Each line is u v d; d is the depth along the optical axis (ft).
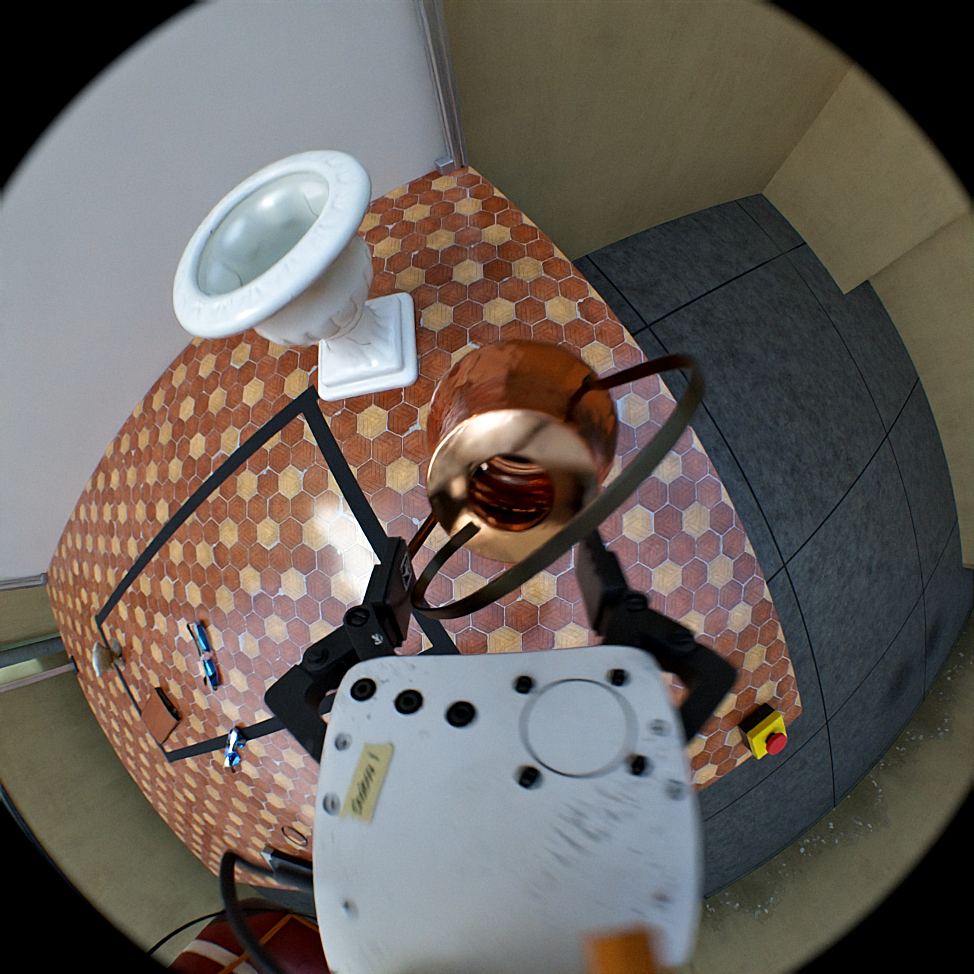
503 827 0.176
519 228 1.611
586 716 0.252
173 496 1.725
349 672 0.312
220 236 0.758
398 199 1.674
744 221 4.189
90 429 1.531
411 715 0.265
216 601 1.678
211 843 1.678
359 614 0.401
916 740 2.706
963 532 3.283
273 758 1.630
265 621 1.648
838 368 3.999
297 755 1.617
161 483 1.739
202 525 1.697
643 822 0.167
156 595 1.726
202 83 0.412
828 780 3.629
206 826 1.681
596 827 0.169
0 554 1.125
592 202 3.209
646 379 1.542
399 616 0.450
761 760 3.891
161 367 1.722
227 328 0.687
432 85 1.016
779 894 2.410
